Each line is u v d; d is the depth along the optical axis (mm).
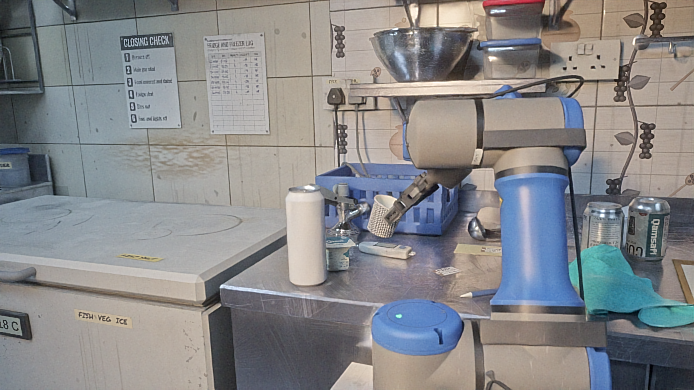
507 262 532
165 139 1736
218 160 1680
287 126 1571
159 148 1752
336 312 845
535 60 1299
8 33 1883
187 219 1407
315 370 905
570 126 528
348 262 971
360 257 1047
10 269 1134
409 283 901
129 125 1770
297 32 1501
